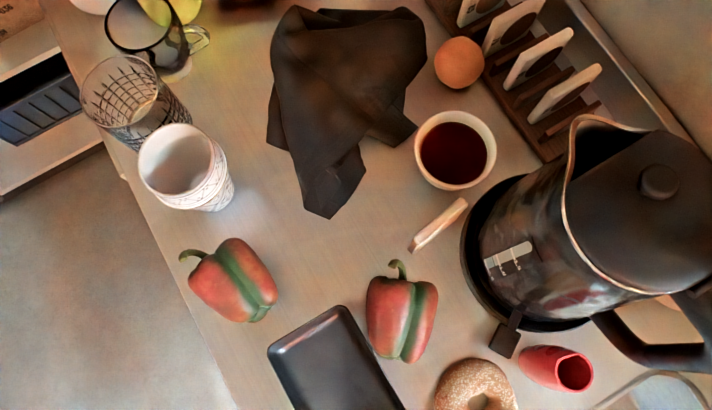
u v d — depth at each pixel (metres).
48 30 1.058
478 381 0.459
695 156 0.307
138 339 1.369
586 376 0.400
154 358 1.356
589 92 0.560
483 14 0.564
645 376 0.483
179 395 1.331
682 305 0.309
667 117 0.487
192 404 1.325
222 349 0.493
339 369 0.485
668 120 0.486
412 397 0.480
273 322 0.500
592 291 0.327
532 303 0.416
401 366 0.488
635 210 0.296
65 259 1.427
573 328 0.473
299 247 0.518
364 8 0.590
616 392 0.480
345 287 0.508
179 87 0.566
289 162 0.542
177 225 0.526
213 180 0.437
